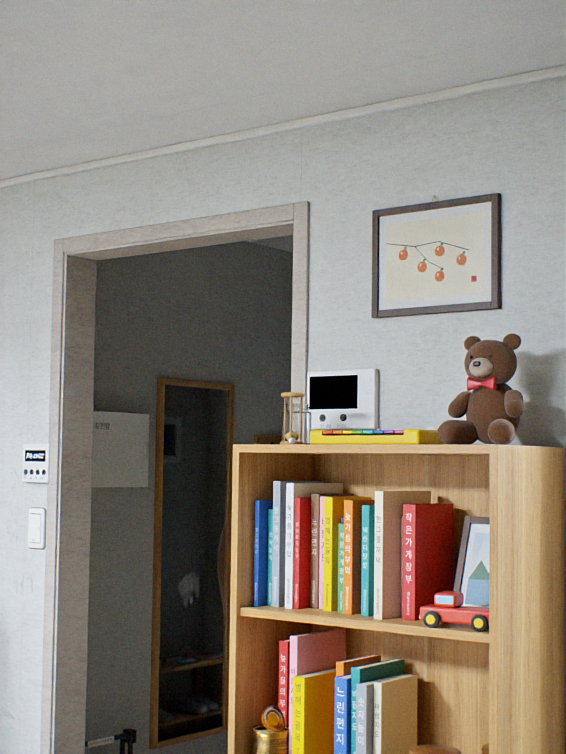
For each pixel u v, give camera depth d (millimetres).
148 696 4476
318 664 2908
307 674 2865
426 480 2915
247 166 3350
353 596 2771
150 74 2878
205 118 3236
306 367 3174
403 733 2793
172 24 2549
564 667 2678
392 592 2719
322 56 2735
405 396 2991
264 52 2713
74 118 3254
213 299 4829
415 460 2939
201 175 3453
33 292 3864
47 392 3794
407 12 2463
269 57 2746
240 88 2975
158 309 4582
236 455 2891
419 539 2701
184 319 4693
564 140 2773
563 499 2701
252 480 2924
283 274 5188
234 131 3359
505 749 2457
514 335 2662
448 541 2798
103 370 4351
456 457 2870
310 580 2890
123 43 2668
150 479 4520
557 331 2755
